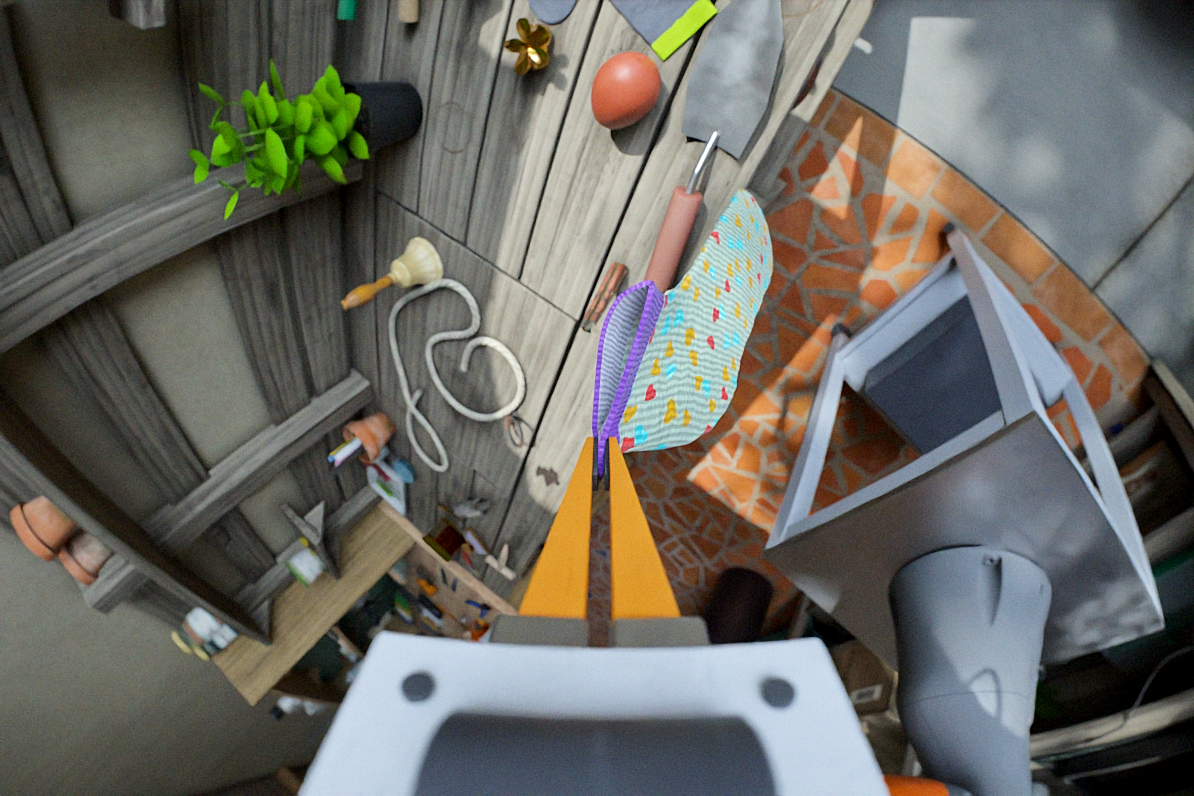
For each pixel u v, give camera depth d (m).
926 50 0.740
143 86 0.335
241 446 0.851
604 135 0.432
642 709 0.065
